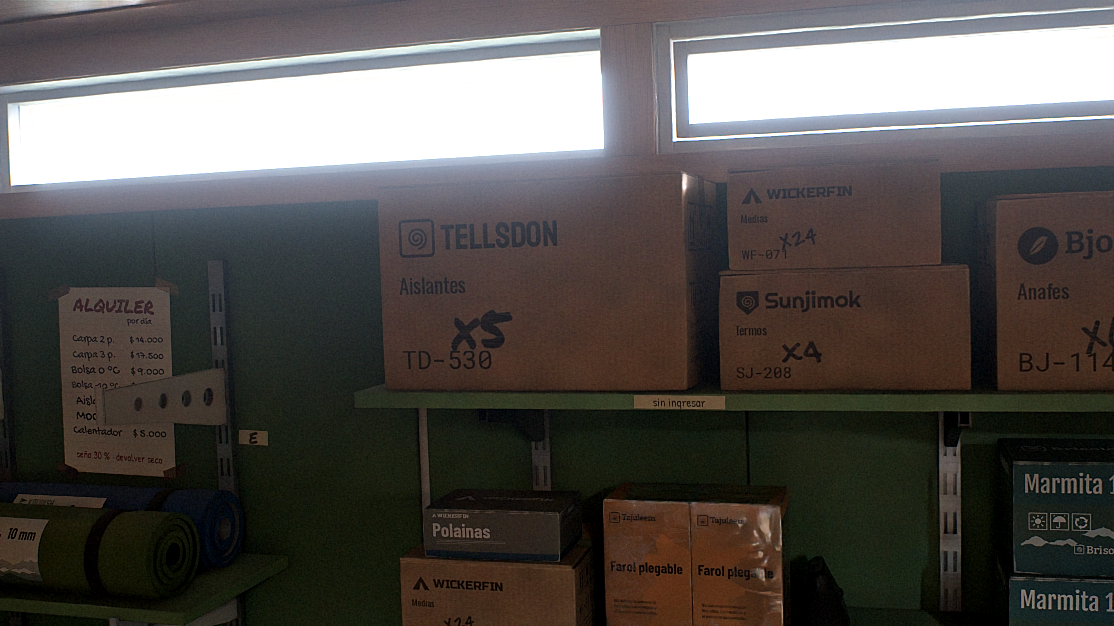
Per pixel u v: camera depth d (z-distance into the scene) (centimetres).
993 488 139.0
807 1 142.5
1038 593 113.6
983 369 128.1
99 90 181.1
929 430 140.8
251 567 158.8
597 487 153.3
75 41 173.2
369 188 160.7
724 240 146.6
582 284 122.7
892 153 140.7
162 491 160.1
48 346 176.8
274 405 166.0
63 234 174.8
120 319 172.6
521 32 153.2
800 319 117.7
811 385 117.7
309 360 164.0
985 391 112.4
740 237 118.7
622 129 150.2
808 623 131.2
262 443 166.9
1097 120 136.1
